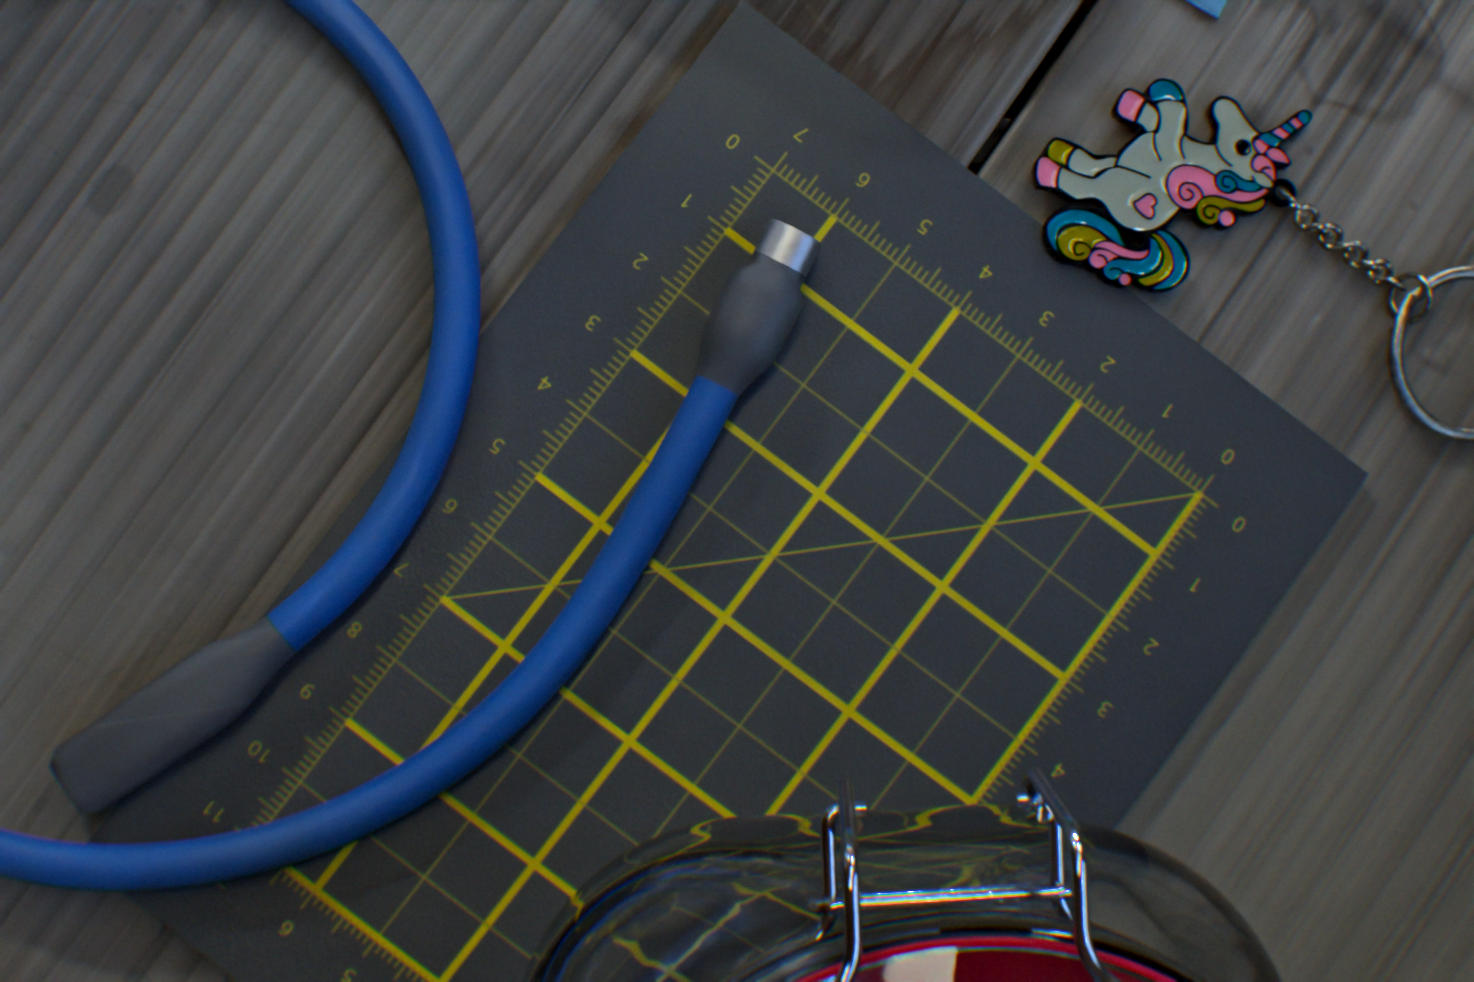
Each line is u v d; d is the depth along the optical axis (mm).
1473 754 451
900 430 453
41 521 450
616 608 441
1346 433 459
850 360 454
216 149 460
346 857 439
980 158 789
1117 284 455
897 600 449
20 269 456
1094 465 453
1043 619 449
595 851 441
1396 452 459
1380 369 461
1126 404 455
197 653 435
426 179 453
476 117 463
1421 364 461
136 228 458
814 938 320
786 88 461
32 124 460
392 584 446
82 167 459
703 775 443
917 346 455
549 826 441
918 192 459
